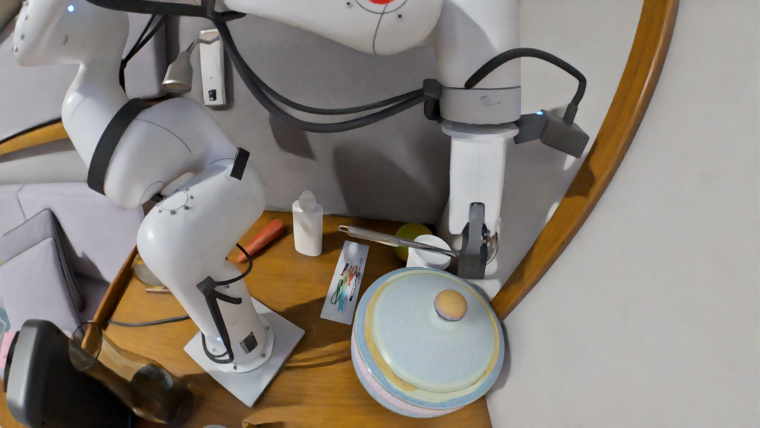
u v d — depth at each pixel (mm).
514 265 394
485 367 304
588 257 246
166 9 90
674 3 68
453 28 148
